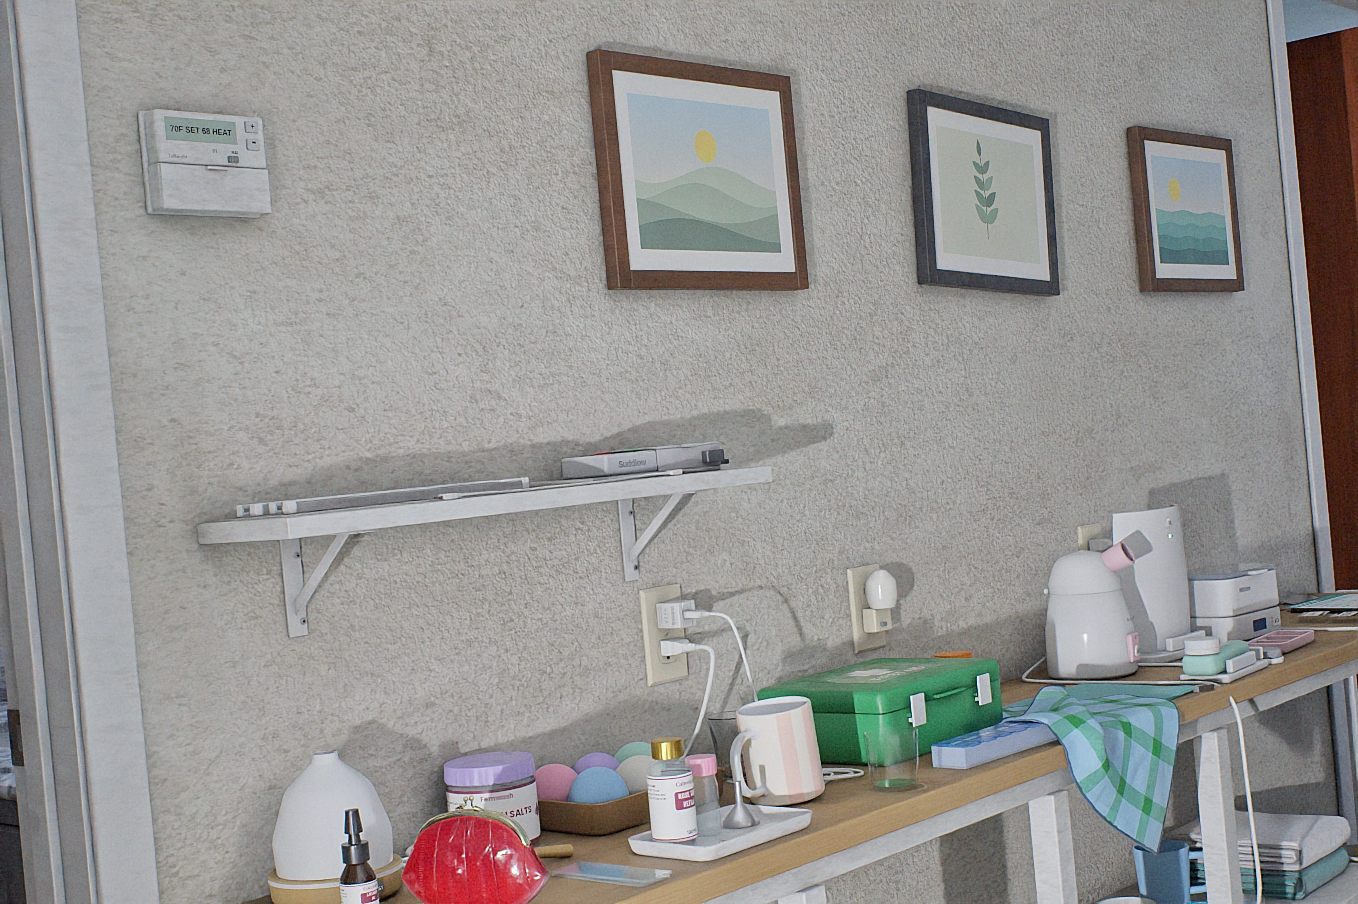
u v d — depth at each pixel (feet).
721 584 7.459
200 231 5.737
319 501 5.554
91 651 5.326
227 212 5.762
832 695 7.085
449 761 6.238
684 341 7.387
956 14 9.033
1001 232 9.091
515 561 6.631
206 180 5.659
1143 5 10.494
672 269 7.266
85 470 5.349
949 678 7.299
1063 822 7.130
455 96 6.561
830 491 8.035
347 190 6.174
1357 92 14.427
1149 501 10.169
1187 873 9.197
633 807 6.257
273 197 5.949
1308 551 11.677
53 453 5.316
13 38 5.307
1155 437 10.268
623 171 7.091
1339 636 9.447
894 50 8.616
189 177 5.615
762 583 7.652
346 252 6.154
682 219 7.329
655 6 7.387
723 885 5.585
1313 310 14.778
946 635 8.624
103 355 5.416
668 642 7.114
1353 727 11.551
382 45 6.327
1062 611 8.738
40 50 5.328
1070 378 9.621
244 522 5.483
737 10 7.772
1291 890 9.128
